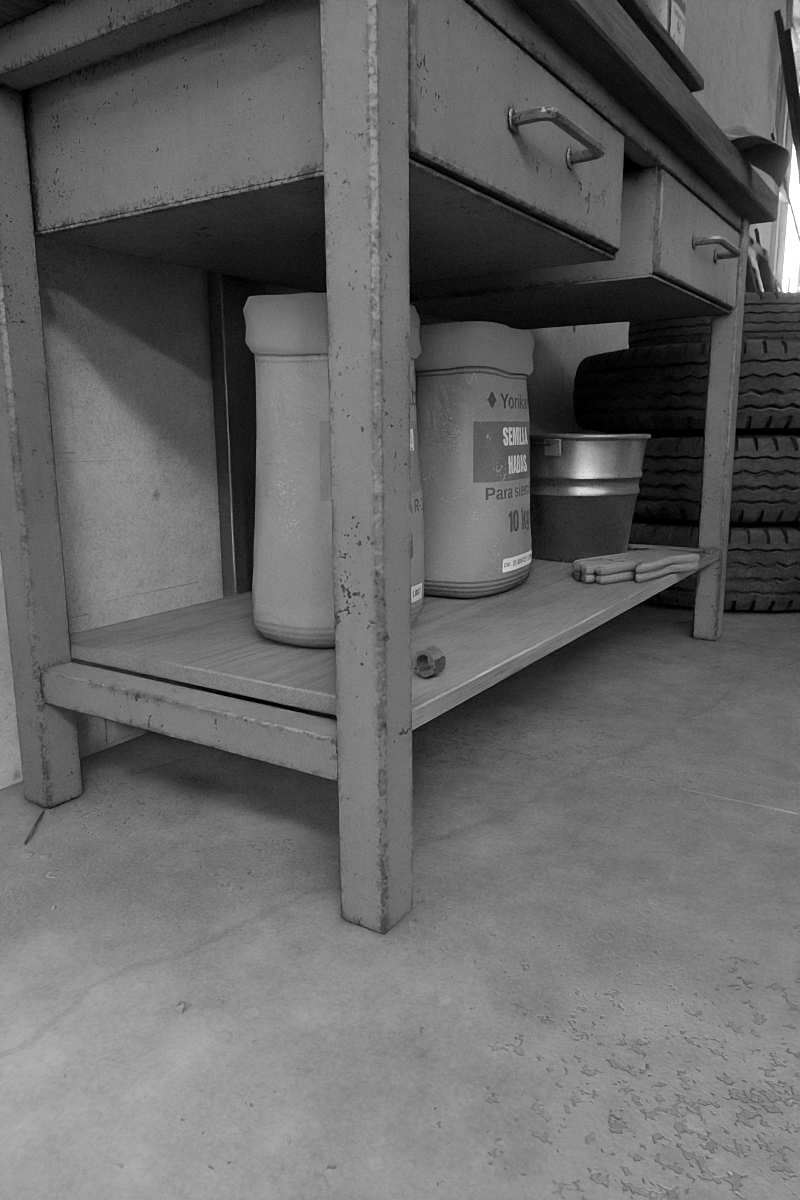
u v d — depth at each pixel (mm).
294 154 717
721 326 1626
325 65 625
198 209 810
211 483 1299
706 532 1705
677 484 1950
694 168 1292
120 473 1156
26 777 1003
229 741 810
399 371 670
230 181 759
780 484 1880
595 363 2107
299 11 691
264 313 893
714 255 1434
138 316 1155
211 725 820
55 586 967
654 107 1042
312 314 873
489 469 1187
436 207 810
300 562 923
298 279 1194
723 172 1314
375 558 675
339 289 651
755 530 1940
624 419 2027
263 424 929
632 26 909
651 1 2339
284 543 932
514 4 777
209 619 1112
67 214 882
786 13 4303
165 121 788
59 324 1057
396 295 656
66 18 768
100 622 1152
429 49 668
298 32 695
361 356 650
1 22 811
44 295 1036
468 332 1142
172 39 768
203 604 1208
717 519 1689
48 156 883
